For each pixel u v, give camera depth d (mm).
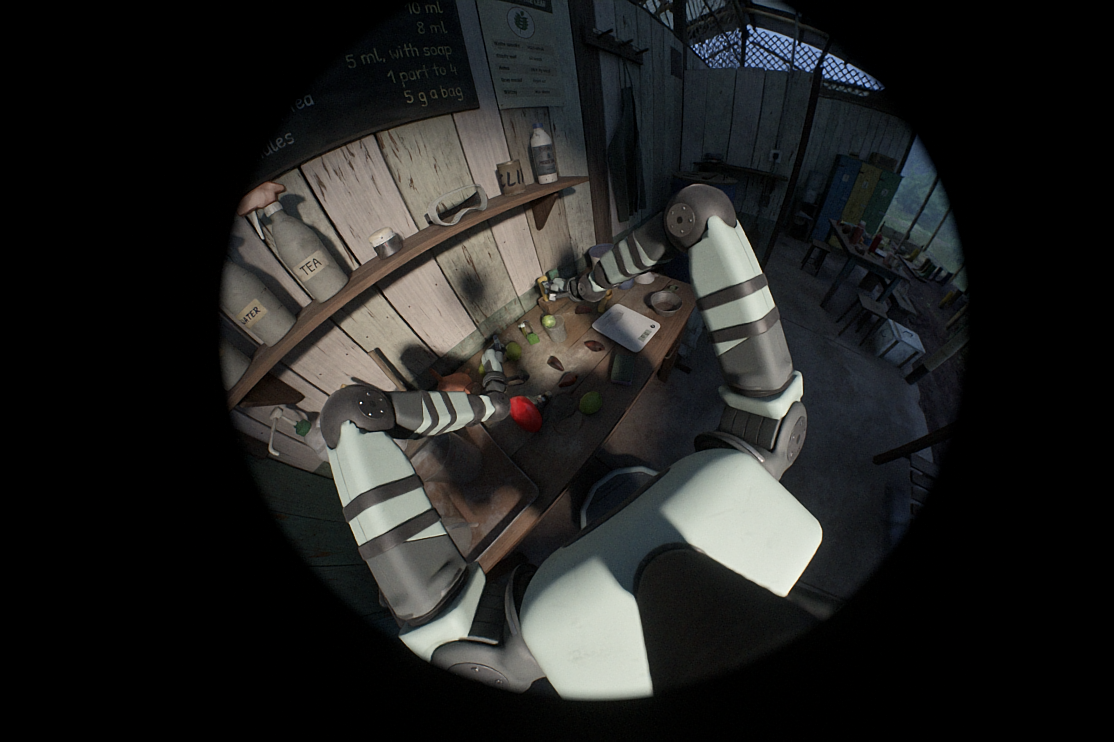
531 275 902
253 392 180
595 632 82
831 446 948
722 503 140
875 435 874
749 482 146
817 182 2315
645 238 289
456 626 79
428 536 135
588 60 561
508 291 841
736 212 1517
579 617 91
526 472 497
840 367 1317
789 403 187
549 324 828
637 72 755
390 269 348
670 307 874
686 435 1229
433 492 446
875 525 521
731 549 112
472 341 791
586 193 934
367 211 359
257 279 169
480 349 838
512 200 514
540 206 710
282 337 218
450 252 590
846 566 454
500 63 385
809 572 520
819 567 517
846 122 1567
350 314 409
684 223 218
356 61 160
